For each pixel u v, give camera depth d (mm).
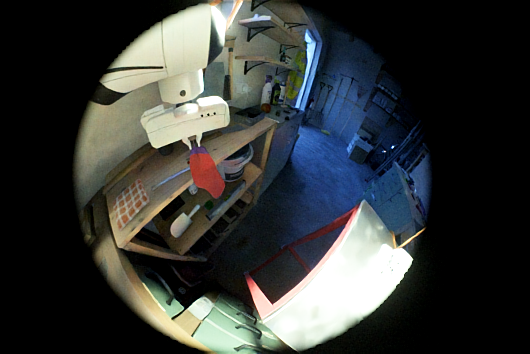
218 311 290
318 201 1359
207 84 416
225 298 474
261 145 770
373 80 1215
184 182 280
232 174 685
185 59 69
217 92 476
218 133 412
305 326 85
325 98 2330
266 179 1073
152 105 315
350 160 2096
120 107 205
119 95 57
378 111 1565
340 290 124
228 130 447
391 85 936
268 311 125
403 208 417
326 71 1842
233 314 327
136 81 59
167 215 516
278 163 1153
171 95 144
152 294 144
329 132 2775
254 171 815
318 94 2376
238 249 951
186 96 158
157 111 171
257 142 775
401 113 1095
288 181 1522
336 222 375
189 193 652
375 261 147
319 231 473
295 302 122
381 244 175
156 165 306
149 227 570
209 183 354
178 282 432
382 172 1834
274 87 822
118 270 108
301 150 2020
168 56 55
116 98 57
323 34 885
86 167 153
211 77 410
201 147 319
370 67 1059
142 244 217
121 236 153
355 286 122
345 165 1939
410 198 357
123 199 206
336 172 1762
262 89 831
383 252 152
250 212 1203
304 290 136
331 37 1112
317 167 1775
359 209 256
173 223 493
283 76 938
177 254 402
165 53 51
